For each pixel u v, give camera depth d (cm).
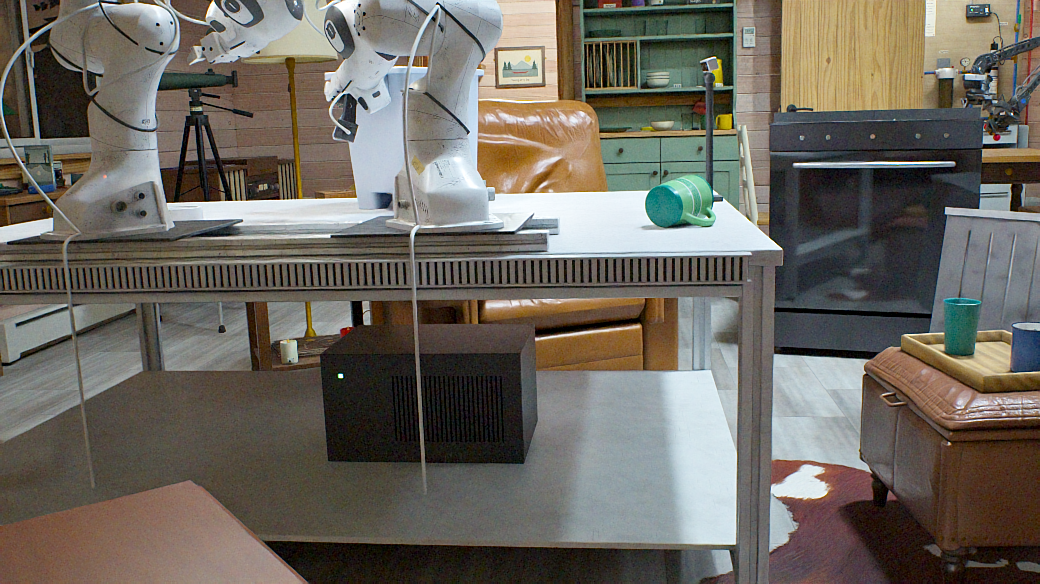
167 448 212.6
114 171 157.4
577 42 609.0
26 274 151.6
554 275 141.9
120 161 157.9
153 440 218.5
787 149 353.6
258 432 222.3
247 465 200.4
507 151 347.6
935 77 711.8
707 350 263.8
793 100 575.4
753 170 612.4
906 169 342.1
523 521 167.9
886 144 340.1
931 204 341.0
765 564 150.9
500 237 146.0
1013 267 254.6
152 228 158.9
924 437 183.7
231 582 64.5
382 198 231.7
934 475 177.8
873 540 206.3
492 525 166.7
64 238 151.5
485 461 197.3
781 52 569.5
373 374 196.5
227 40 193.9
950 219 270.9
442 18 148.3
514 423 195.0
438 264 143.6
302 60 411.0
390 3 144.4
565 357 306.2
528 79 960.5
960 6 700.4
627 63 606.9
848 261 355.7
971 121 328.0
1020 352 184.5
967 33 703.4
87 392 349.1
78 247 154.2
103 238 152.5
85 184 155.9
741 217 186.1
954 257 269.2
